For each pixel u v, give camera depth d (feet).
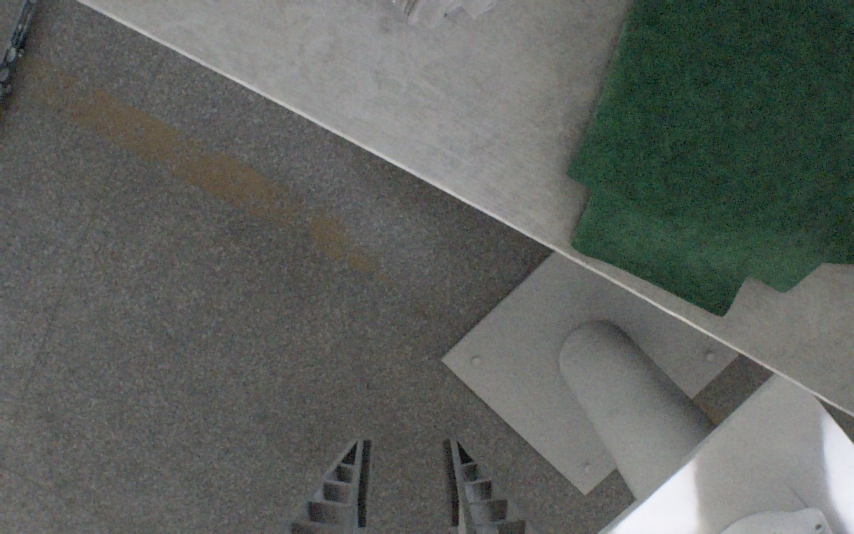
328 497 0.513
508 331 4.571
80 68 4.115
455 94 1.565
